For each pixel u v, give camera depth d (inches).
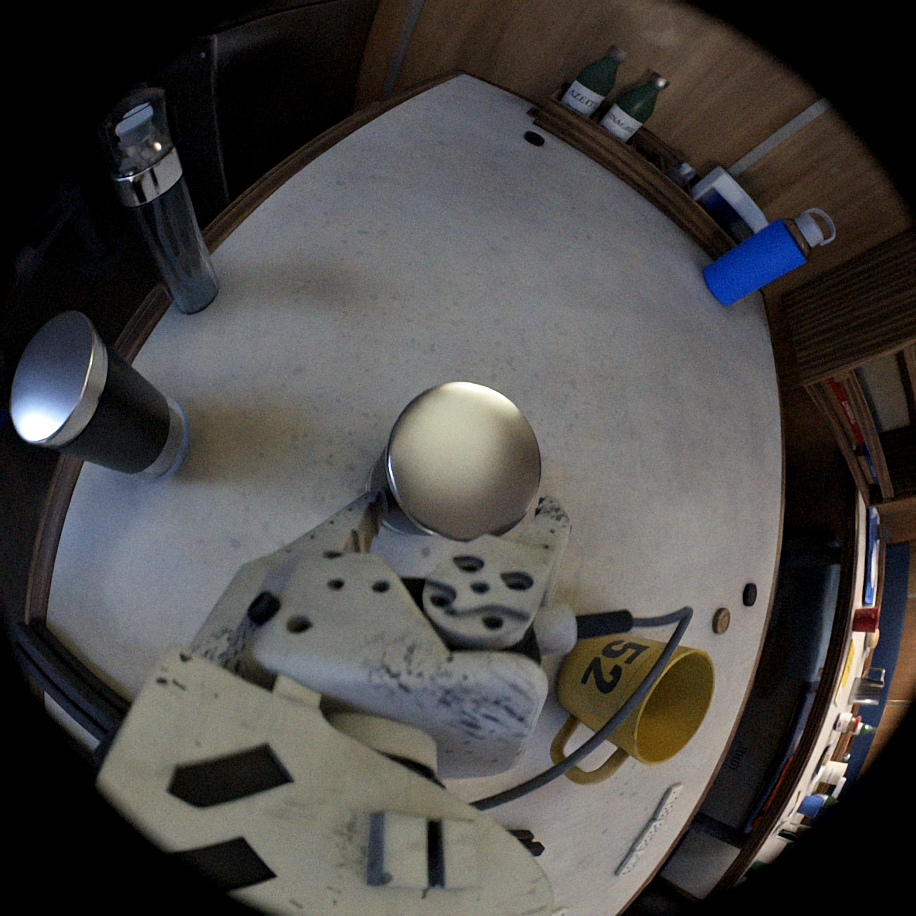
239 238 7.97
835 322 15.27
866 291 12.46
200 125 8.95
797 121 8.25
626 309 12.90
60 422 2.50
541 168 13.41
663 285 14.53
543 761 8.23
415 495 4.12
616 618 2.78
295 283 8.42
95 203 25.41
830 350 15.56
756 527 13.99
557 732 8.58
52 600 4.24
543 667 8.86
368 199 9.74
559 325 11.32
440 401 4.45
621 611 2.86
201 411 7.03
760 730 42.92
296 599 2.05
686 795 9.92
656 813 9.06
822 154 8.98
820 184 10.94
